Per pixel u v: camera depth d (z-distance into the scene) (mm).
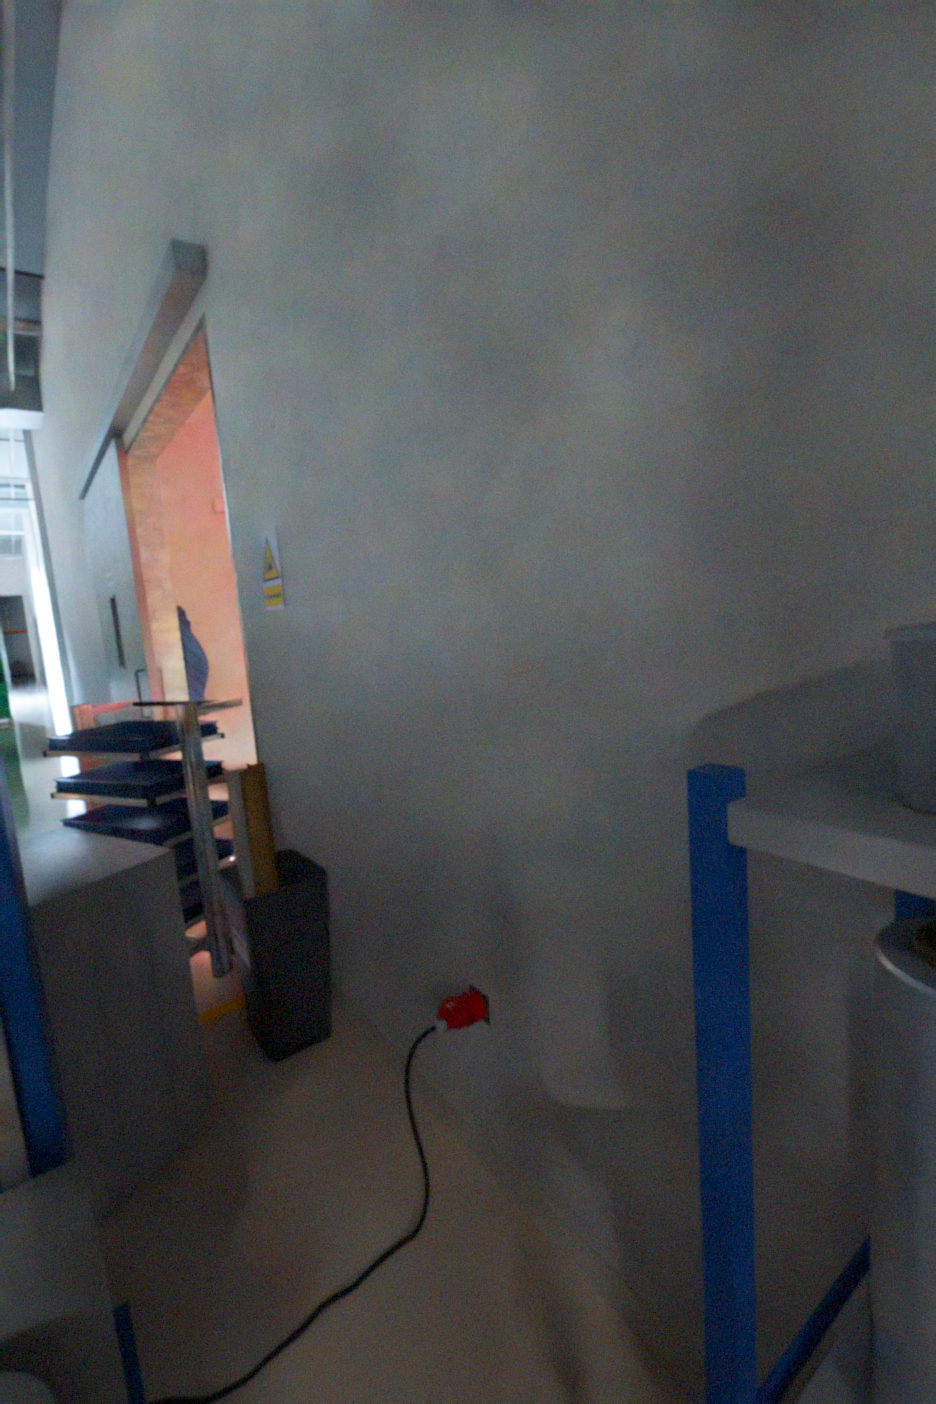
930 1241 492
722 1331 536
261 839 2163
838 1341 641
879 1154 535
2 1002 811
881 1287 546
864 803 441
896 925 559
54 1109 856
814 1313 668
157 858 1772
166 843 2530
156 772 2993
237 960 2318
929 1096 478
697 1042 515
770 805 452
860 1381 607
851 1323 656
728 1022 489
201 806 2644
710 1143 518
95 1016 1628
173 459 5835
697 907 496
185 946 1847
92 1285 854
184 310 2791
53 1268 826
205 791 2667
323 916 2218
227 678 6238
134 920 1718
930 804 407
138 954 1728
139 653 4685
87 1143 1607
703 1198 533
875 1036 534
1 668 12300
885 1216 532
